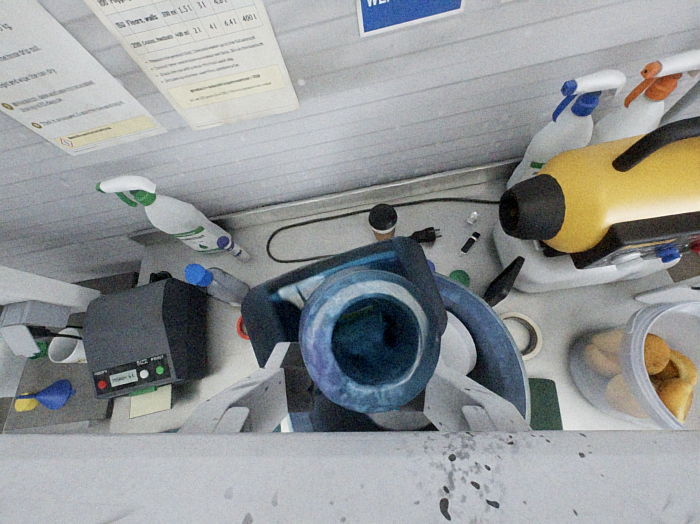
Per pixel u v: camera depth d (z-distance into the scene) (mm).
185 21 353
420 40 407
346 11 364
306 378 84
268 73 423
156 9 338
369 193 690
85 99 428
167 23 352
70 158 528
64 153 516
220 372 636
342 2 355
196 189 648
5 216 659
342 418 473
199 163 576
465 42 417
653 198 334
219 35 371
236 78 425
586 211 354
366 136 561
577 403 511
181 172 594
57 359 720
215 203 705
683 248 382
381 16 372
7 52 361
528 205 382
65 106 434
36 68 382
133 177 509
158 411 570
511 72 469
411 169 670
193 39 371
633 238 339
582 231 368
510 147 639
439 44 415
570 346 545
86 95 422
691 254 1374
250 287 701
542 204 375
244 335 646
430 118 538
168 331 559
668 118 537
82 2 327
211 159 570
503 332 357
